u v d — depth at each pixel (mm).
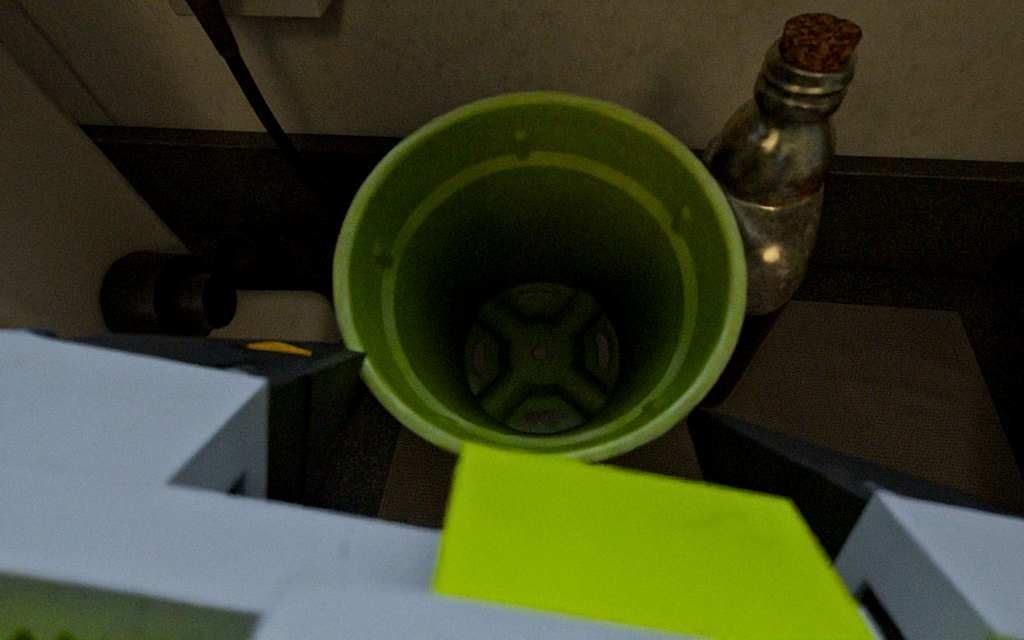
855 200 310
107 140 345
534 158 150
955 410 298
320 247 391
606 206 157
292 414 79
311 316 299
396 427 310
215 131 344
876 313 336
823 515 79
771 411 303
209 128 350
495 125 139
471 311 199
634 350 178
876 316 334
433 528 277
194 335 245
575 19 262
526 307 206
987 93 268
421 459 298
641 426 107
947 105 275
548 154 149
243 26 287
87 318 218
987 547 63
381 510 283
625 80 286
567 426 190
